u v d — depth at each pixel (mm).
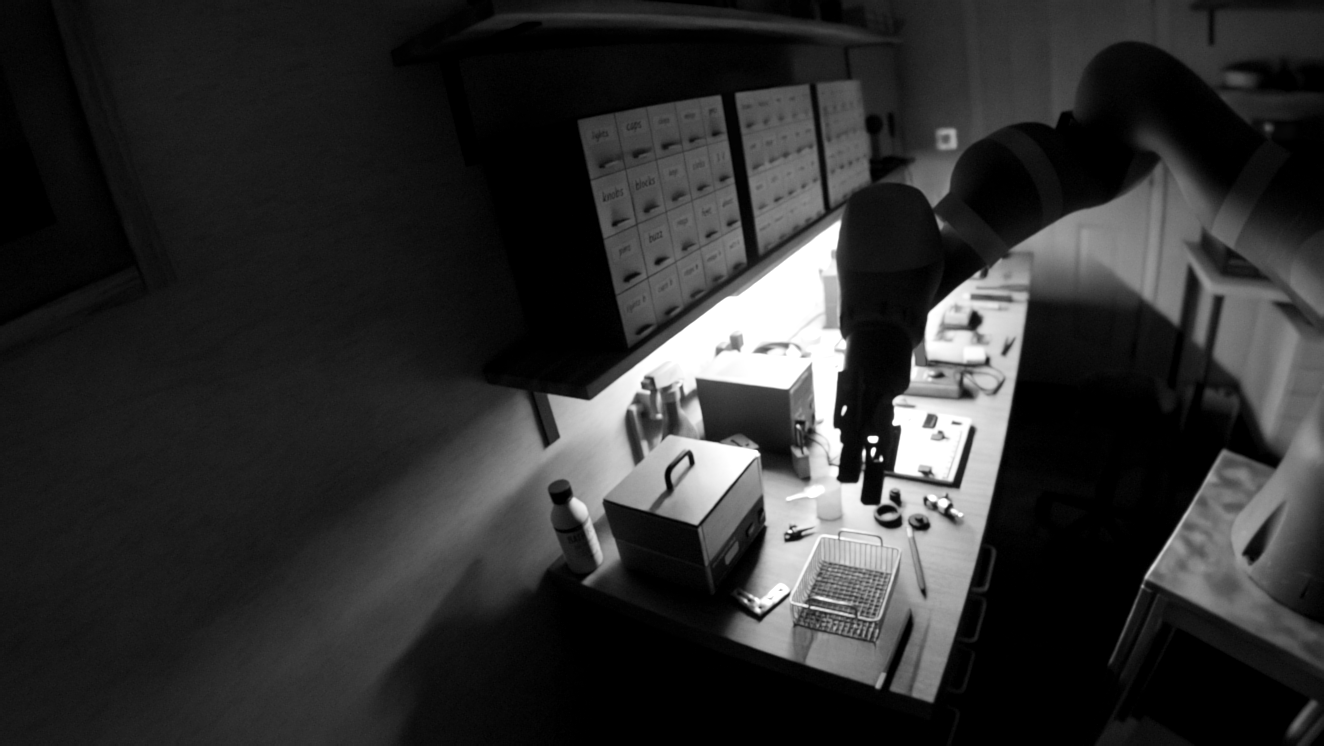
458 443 749
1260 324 1849
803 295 1644
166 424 446
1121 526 1750
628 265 717
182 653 459
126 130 377
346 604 624
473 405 764
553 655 943
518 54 736
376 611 659
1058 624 1496
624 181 690
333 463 602
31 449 343
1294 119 1515
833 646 683
